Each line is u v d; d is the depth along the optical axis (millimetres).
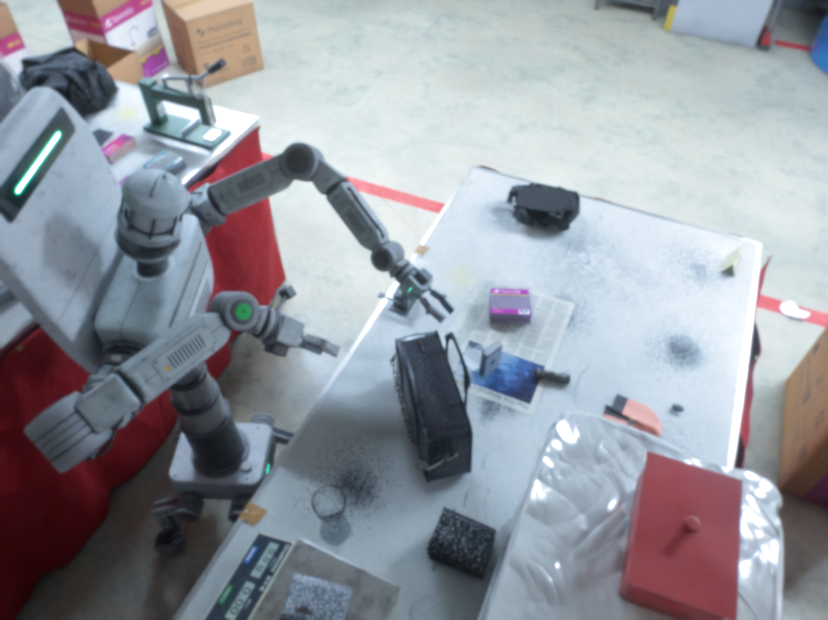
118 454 2350
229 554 1377
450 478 1493
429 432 1359
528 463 1517
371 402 1636
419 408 1399
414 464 1518
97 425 1002
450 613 1292
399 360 1485
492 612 863
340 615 1173
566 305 1851
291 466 1517
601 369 1699
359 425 1591
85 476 2209
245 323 1145
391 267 1660
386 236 1686
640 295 1877
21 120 1256
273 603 1208
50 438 973
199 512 2106
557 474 1000
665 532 860
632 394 1645
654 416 1593
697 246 2017
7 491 1863
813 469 2296
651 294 1879
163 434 2562
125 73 3371
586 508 965
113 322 1382
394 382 1677
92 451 995
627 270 1947
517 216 2058
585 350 1742
